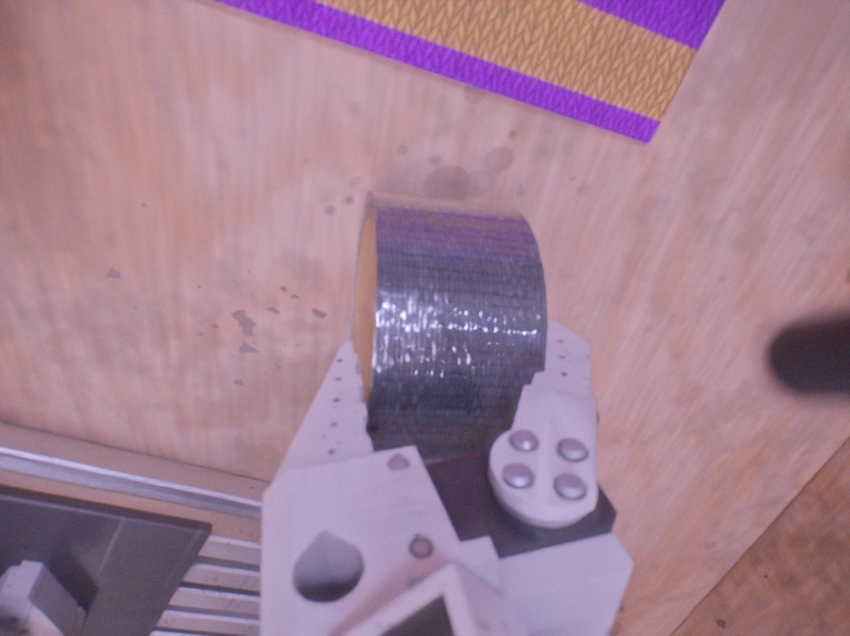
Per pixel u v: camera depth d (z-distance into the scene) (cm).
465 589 6.9
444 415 14.7
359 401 13.8
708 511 38.6
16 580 22.1
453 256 14.7
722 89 20.2
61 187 18.5
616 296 25.4
